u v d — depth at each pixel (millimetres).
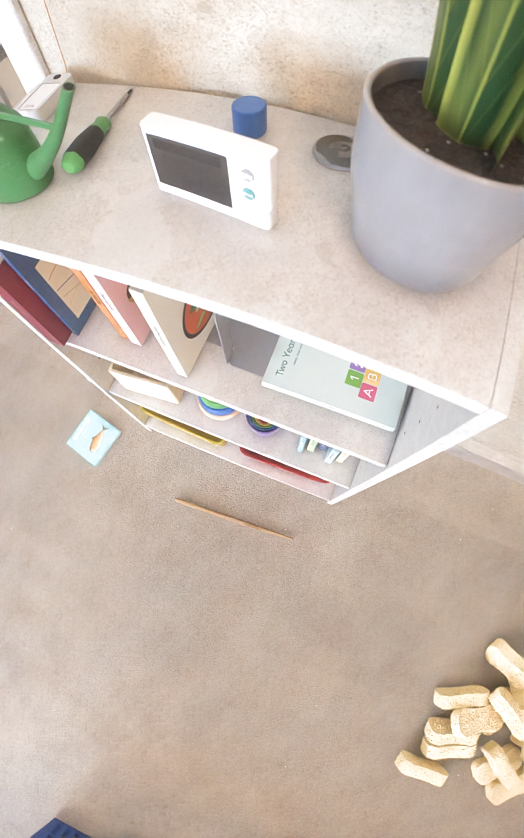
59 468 1348
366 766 1106
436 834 1026
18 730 1122
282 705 1164
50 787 1071
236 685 1181
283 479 1249
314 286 322
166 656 1203
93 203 348
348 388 618
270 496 1324
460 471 1338
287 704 1165
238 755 1122
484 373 304
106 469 1347
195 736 1137
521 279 326
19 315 591
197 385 642
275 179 286
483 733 1120
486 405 297
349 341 310
